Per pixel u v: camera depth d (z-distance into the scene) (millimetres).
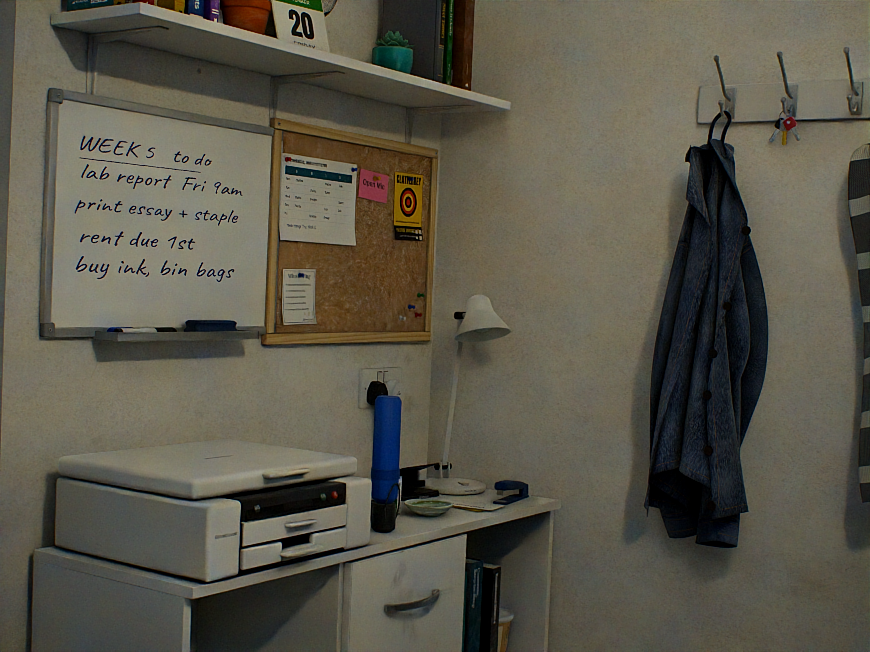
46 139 2041
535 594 2772
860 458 2308
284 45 2193
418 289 2905
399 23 2687
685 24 2626
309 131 2555
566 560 2782
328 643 2168
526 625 2785
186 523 1877
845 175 2442
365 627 2194
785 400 2509
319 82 2531
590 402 2749
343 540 2107
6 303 1999
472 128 2918
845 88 2426
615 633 2715
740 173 2560
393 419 2297
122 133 2165
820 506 2469
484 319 2691
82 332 2111
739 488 2450
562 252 2788
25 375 2036
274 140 2472
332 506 2087
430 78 2643
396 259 2830
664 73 2653
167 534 1899
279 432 2552
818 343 2472
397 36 2583
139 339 2145
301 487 2048
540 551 2765
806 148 2485
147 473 1927
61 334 2075
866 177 2323
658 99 2660
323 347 2653
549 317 2806
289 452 2203
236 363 2439
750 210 2549
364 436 2784
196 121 2301
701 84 2607
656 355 2496
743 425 2542
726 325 2489
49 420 2080
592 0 2746
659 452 2455
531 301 2831
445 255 2959
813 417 2477
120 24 2012
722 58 2581
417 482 2730
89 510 1996
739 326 2464
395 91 2610
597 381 2740
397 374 2857
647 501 2464
